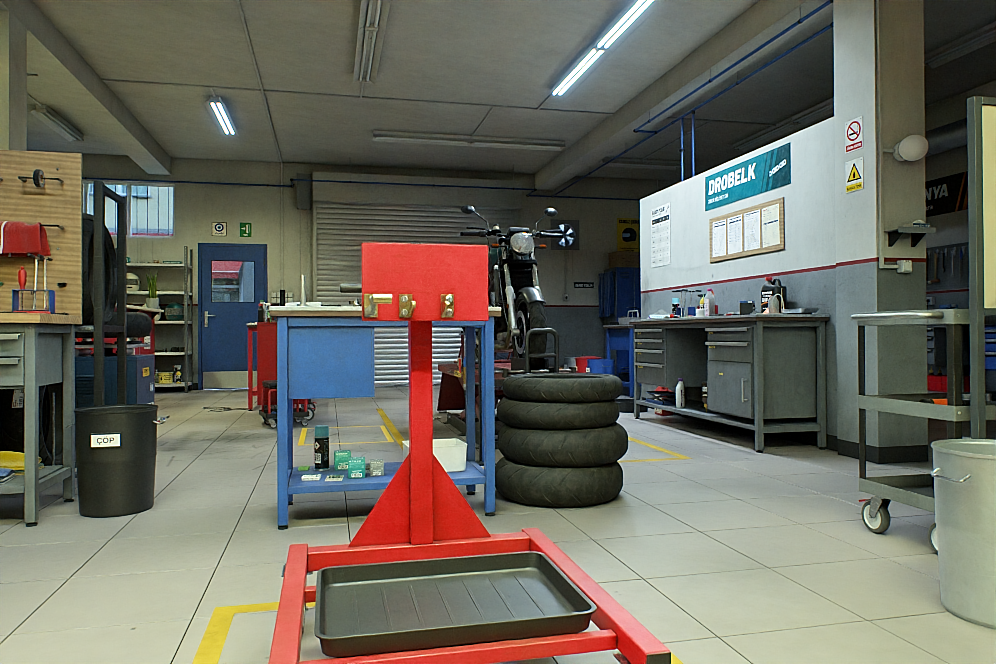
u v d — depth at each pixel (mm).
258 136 9099
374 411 7266
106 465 3084
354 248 10677
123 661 1731
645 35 6068
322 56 6488
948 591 1998
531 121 8518
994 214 2348
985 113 2344
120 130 7923
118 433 3085
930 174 7984
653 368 6154
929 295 8003
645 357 6308
